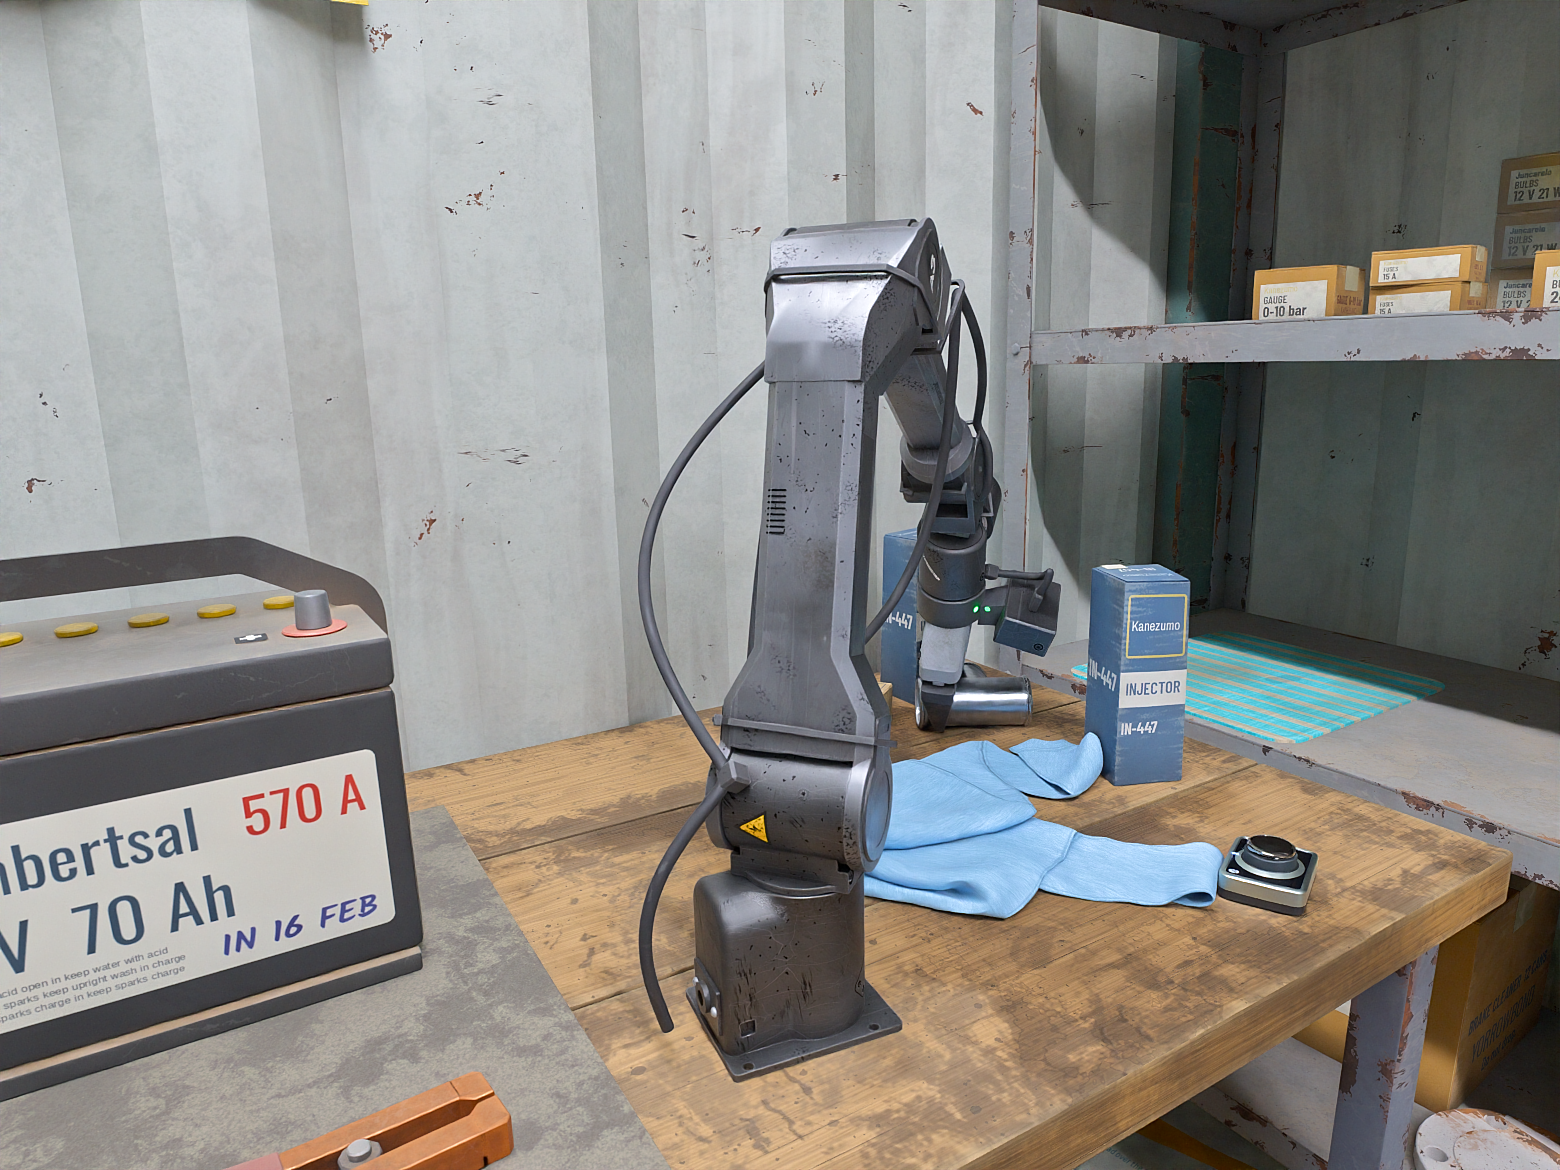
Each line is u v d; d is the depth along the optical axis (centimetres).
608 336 89.4
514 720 93.4
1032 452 118.9
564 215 85.2
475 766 87.3
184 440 74.1
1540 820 71.6
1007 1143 43.6
